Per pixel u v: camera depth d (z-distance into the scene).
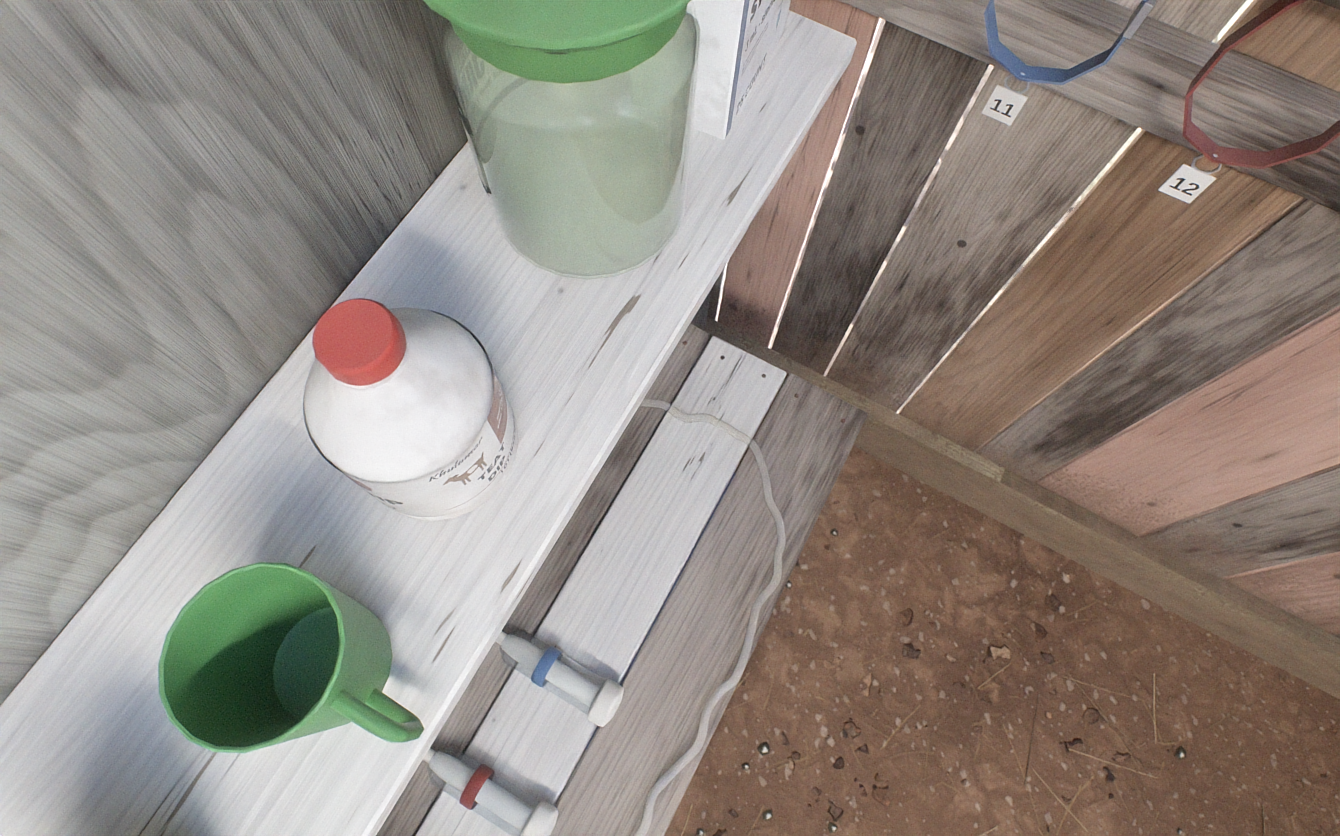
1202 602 1.629
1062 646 1.702
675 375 1.022
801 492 0.969
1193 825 1.577
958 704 1.649
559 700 0.868
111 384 0.341
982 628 1.710
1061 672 1.681
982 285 1.210
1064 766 1.611
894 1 0.839
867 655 1.681
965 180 1.050
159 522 0.401
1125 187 0.933
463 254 0.468
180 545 0.397
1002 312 1.238
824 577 1.741
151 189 0.314
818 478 0.976
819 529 1.782
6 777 0.355
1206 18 0.735
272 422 0.424
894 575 1.748
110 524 0.380
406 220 0.475
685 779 0.843
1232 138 0.777
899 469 1.842
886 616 1.713
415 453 0.326
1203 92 0.754
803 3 0.945
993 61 0.839
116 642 0.379
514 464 0.419
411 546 0.401
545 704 0.866
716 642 0.897
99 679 0.372
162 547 0.397
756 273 1.511
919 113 0.994
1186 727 1.647
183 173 0.324
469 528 0.405
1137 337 1.131
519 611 0.902
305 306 0.437
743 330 1.737
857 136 1.081
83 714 0.366
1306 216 0.847
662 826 0.825
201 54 0.306
